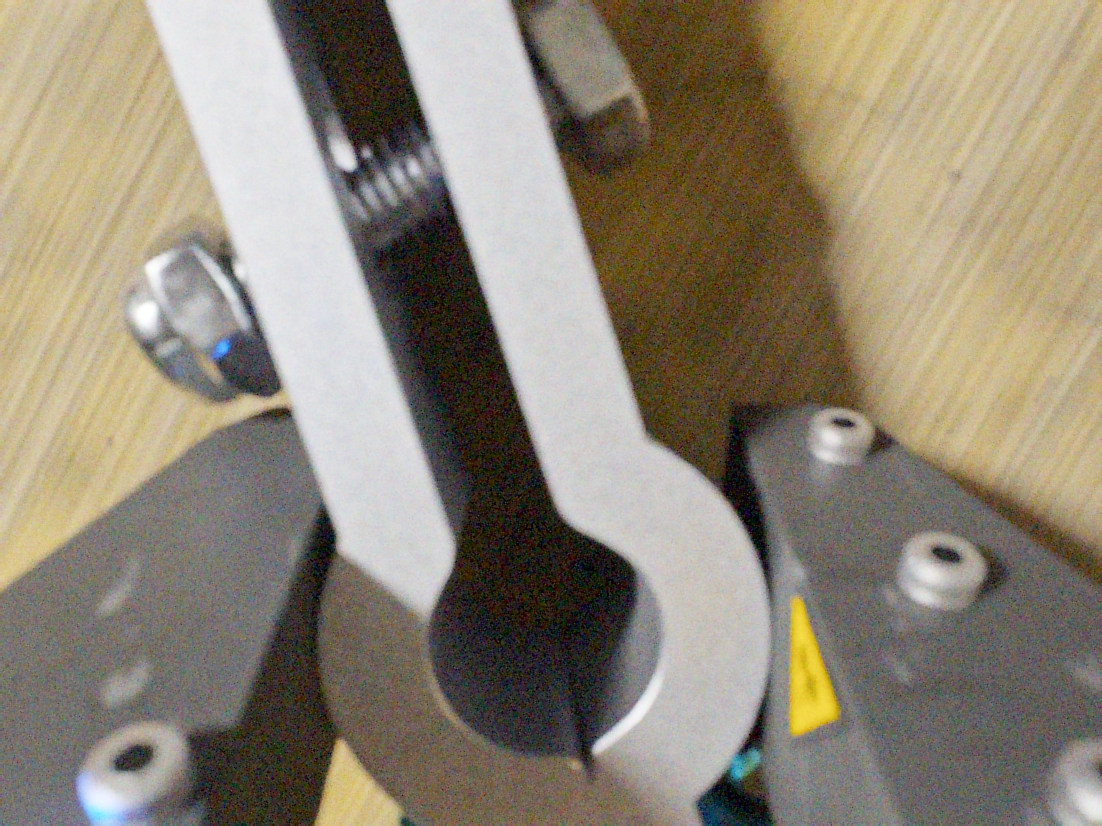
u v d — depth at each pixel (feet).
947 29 0.360
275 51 0.242
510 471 0.373
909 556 0.230
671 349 0.370
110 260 0.358
